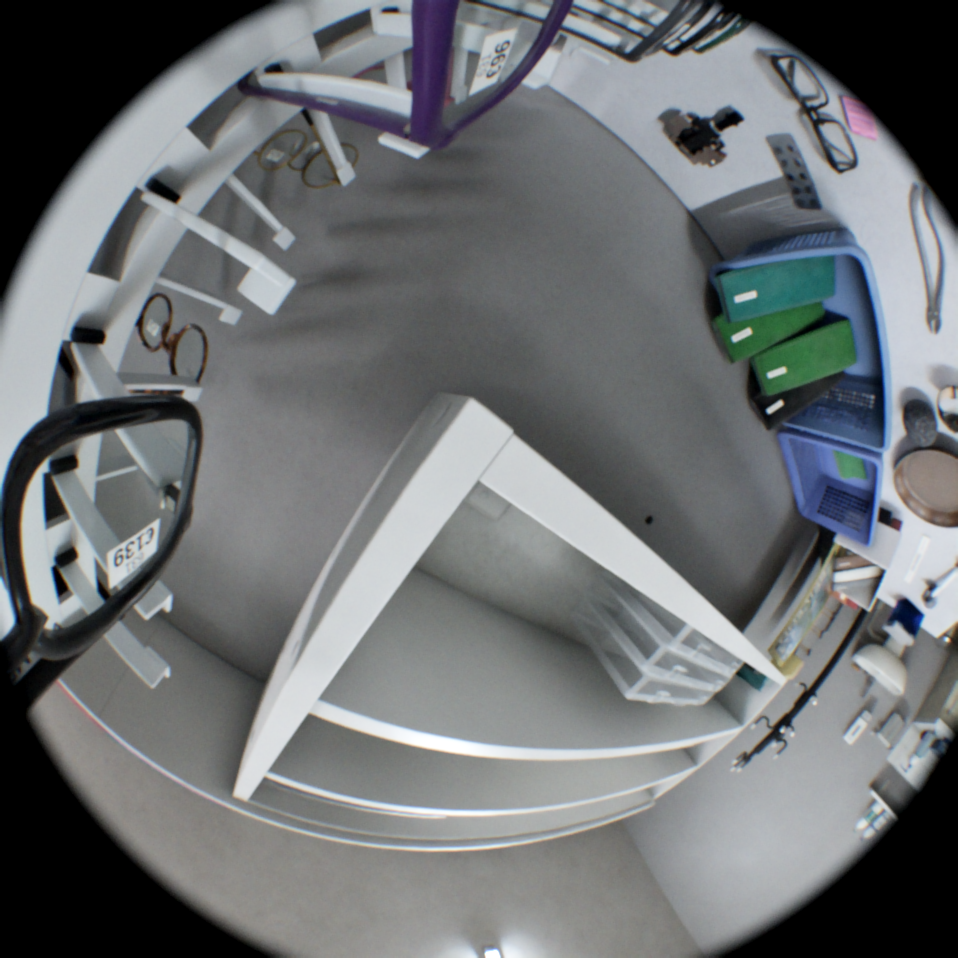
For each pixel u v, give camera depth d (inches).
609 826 55.09
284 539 10.98
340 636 4.11
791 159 3.51
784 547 21.65
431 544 12.33
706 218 10.09
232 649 11.65
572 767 13.36
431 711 6.21
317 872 16.48
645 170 9.48
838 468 14.94
